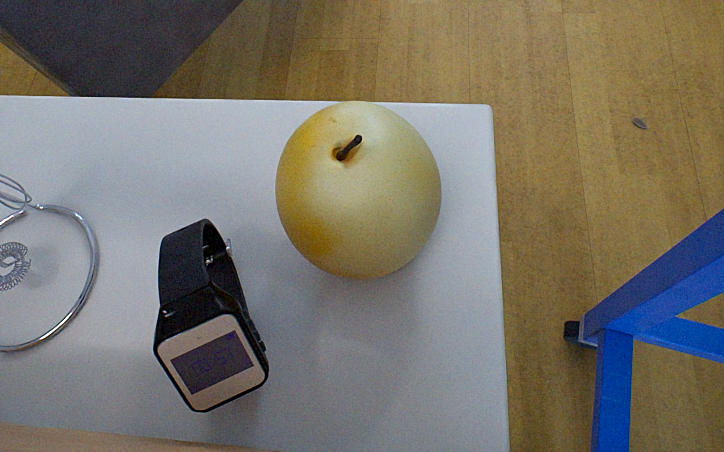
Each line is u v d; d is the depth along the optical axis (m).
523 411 0.901
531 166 1.085
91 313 0.305
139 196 0.334
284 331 0.289
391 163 0.239
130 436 0.251
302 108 0.349
